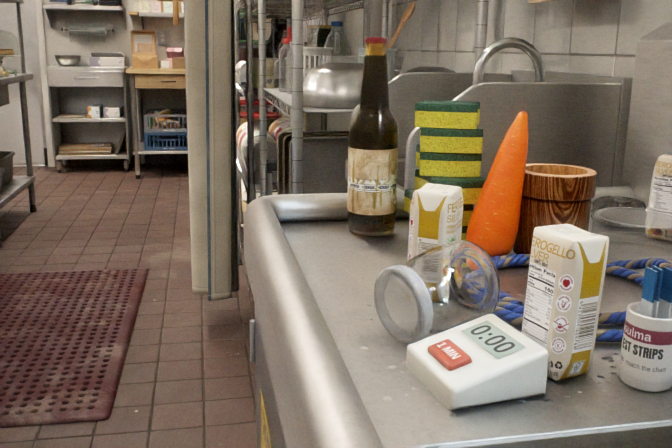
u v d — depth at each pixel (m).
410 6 1.993
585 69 1.277
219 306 3.059
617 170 1.160
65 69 5.921
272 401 0.727
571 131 1.127
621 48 1.165
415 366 0.494
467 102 0.825
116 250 3.864
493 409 0.451
